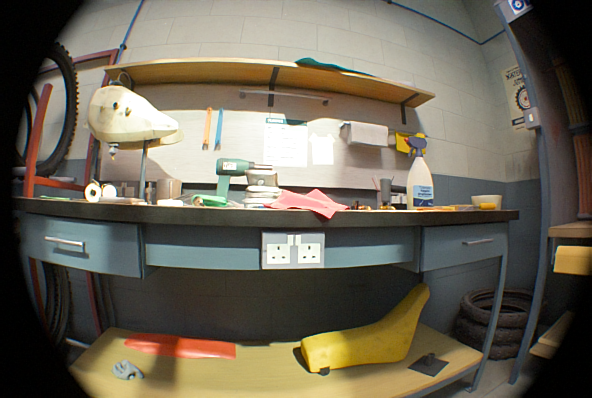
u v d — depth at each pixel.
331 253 0.685
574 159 0.964
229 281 1.226
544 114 0.844
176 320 1.140
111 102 0.762
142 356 0.824
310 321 1.309
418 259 0.722
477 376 0.799
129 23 1.127
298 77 1.240
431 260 0.711
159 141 0.945
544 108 0.853
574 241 1.036
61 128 1.004
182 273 1.171
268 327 1.255
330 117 1.363
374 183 1.351
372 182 1.398
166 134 0.853
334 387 0.795
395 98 1.425
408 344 0.960
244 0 1.320
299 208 0.657
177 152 1.167
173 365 0.827
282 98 1.307
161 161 1.145
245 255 0.632
